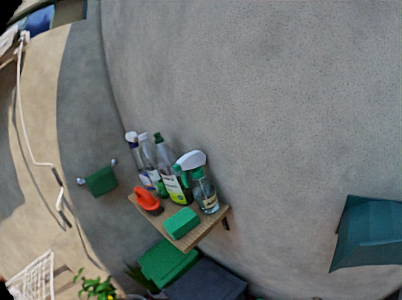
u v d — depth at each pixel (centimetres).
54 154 52.1
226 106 29.3
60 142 54.7
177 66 32.6
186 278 68.0
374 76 10.3
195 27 24.1
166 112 44.1
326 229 24.8
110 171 72.7
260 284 61.2
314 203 25.0
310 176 23.7
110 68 64.8
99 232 72.1
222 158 36.8
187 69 31.1
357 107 14.1
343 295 25.4
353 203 18.7
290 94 20.3
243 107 26.9
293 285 42.2
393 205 11.9
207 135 36.7
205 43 24.9
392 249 5.7
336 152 18.9
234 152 33.4
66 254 50.8
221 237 59.1
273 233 36.6
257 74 22.2
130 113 65.9
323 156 20.7
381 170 13.9
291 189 27.5
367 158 15.3
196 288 60.6
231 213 45.3
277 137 25.1
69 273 47.9
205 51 25.9
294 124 22.0
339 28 10.4
